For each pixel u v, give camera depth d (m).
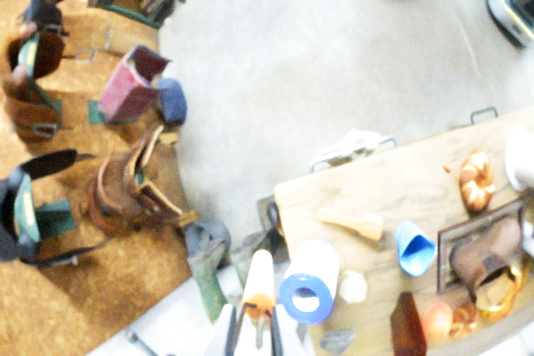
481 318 0.284
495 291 0.191
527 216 0.205
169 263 1.457
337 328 0.467
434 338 0.295
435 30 0.796
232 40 1.362
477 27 0.624
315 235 0.454
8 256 0.222
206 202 1.690
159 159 1.571
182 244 1.632
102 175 0.645
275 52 1.255
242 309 0.092
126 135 1.283
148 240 1.328
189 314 1.050
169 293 1.376
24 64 0.270
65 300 0.630
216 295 0.719
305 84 1.218
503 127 0.227
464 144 0.287
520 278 0.195
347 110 1.144
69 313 0.626
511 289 0.206
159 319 1.034
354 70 1.081
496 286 0.195
